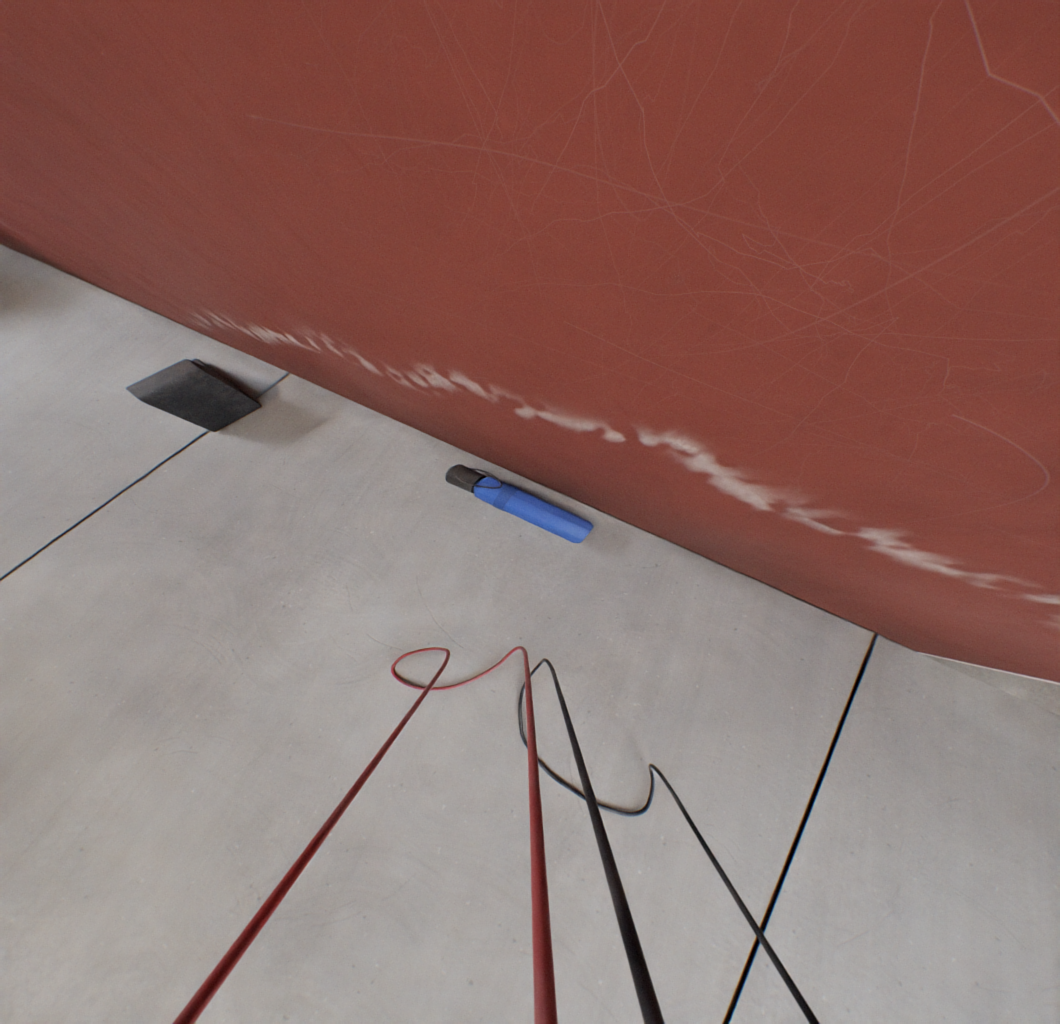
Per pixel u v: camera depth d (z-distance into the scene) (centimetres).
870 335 10.3
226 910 30.6
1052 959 29.9
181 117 14.6
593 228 11.1
